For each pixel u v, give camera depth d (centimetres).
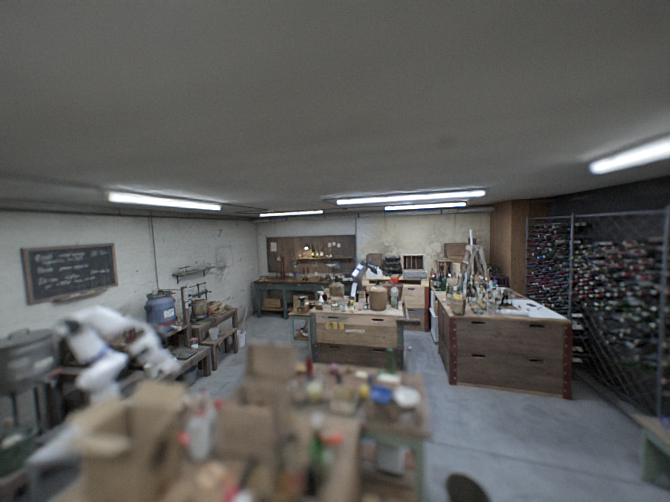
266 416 117.6
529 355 281.3
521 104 75.0
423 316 456.7
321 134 92.0
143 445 99.8
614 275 250.8
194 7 39.2
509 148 118.9
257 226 615.4
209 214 458.9
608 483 191.9
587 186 278.8
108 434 112.6
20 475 176.9
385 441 148.9
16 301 229.1
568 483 191.7
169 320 319.5
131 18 41.2
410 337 436.8
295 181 180.5
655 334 223.0
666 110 87.0
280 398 136.7
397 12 41.0
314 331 334.6
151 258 347.5
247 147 103.2
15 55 49.6
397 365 312.1
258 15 40.6
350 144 104.3
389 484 170.3
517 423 244.8
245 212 456.1
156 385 123.4
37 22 42.2
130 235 321.1
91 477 103.6
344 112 75.0
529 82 63.5
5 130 82.8
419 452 143.4
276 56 49.9
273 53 49.1
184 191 204.5
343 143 102.8
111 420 113.6
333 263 568.2
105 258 292.1
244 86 59.8
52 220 251.8
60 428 210.3
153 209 339.7
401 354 309.8
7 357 196.6
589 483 191.8
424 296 453.1
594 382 279.2
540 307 310.8
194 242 422.7
